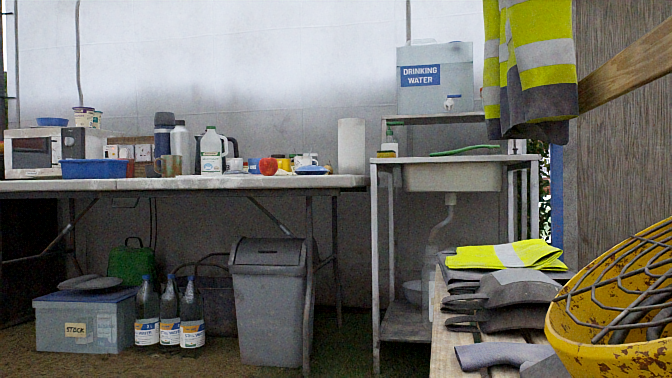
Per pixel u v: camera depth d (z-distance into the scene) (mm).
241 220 2606
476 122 2271
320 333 2245
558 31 916
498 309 843
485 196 2334
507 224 2318
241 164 2284
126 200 2771
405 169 1801
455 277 1081
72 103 2810
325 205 2531
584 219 2391
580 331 339
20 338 2255
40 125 2480
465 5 2348
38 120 2473
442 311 978
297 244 1887
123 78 2740
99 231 2792
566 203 2386
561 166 1396
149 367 1896
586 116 2380
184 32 2672
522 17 934
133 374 1811
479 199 2341
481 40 2330
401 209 2437
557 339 280
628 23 2338
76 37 2773
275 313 1853
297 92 2538
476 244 2348
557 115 911
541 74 922
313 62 2515
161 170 1891
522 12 932
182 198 2679
